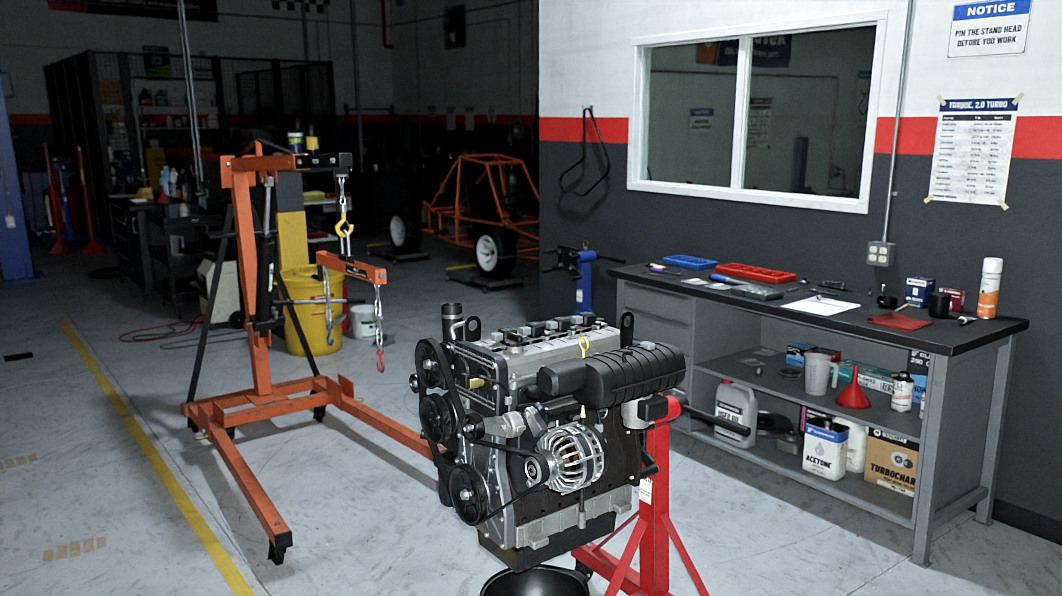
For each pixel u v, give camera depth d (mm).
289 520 3381
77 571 3027
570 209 5361
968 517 3402
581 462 1762
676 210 4583
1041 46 2999
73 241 10748
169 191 7664
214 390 4969
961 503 3173
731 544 3182
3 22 12334
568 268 4995
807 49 6982
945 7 3250
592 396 1845
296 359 5584
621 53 4764
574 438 1784
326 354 5675
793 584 2916
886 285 3470
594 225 5184
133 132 9767
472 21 13689
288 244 5839
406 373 5273
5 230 8118
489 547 2180
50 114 12857
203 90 14210
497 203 8262
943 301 3135
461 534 3259
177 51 13846
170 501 3556
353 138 16081
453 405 2128
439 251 9928
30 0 12485
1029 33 3025
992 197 3204
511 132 13227
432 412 2137
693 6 4278
